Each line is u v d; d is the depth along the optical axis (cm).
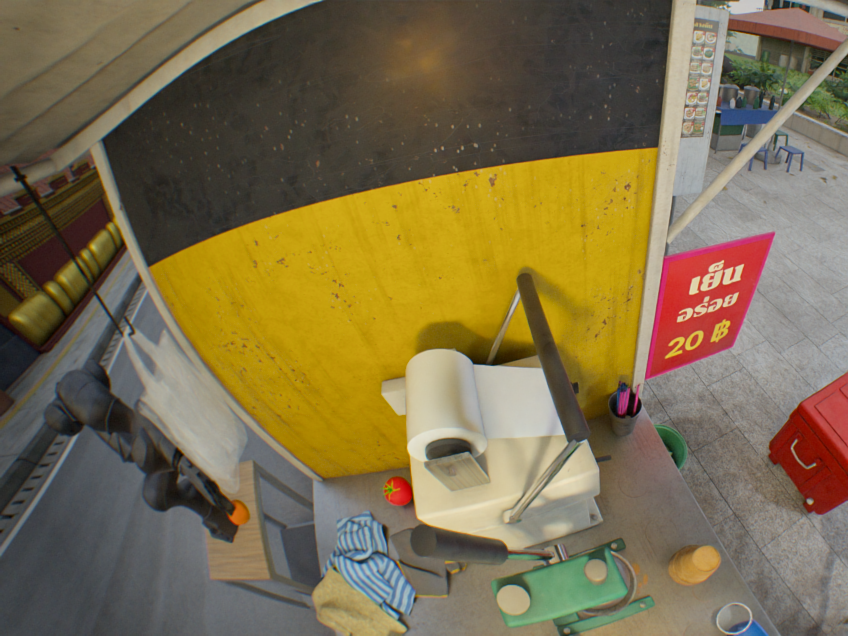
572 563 31.6
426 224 43.0
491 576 55.0
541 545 63.0
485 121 39.1
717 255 72.0
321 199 34.2
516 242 50.8
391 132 34.6
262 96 23.7
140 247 16.3
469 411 39.0
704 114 221.9
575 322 66.0
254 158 26.7
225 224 27.5
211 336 31.7
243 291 33.1
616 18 37.9
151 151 13.7
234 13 15.9
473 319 55.4
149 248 18.0
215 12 11.4
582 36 37.8
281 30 21.0
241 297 33.2
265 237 32.1
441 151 38.7
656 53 42.6
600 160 48.9
